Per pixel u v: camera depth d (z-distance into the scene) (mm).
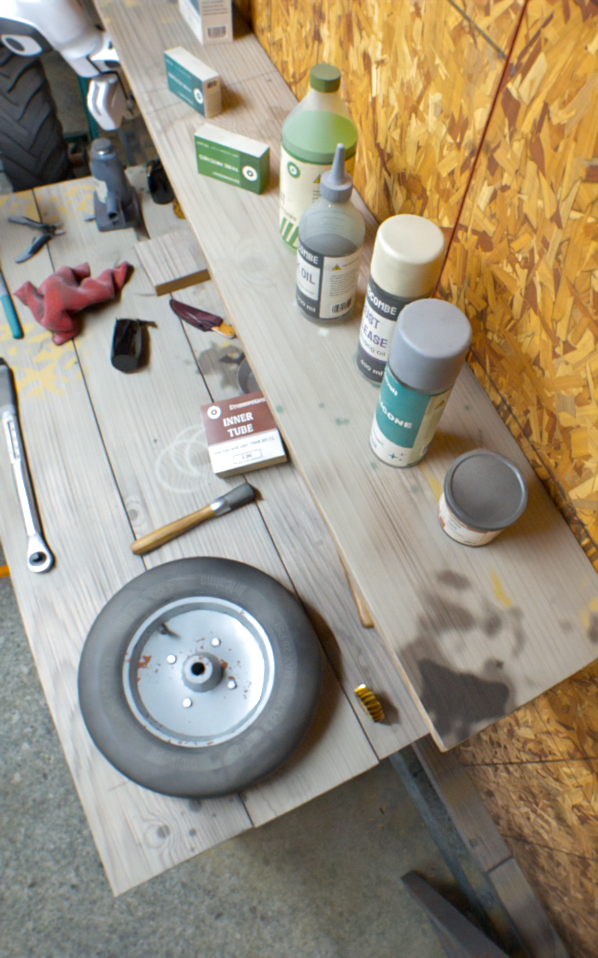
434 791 1545
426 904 1266
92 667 849
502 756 1205
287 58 911
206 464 1134
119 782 858
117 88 1173
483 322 696
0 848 1404
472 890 1462
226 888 1495
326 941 1492
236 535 1088
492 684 584
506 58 501
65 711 883
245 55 955
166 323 1251
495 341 688
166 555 1039
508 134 539
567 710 862
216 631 959
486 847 1437
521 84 498
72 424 1100
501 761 1223
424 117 645
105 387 1151
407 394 546
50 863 1417
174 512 1077
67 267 1170
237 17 1007
